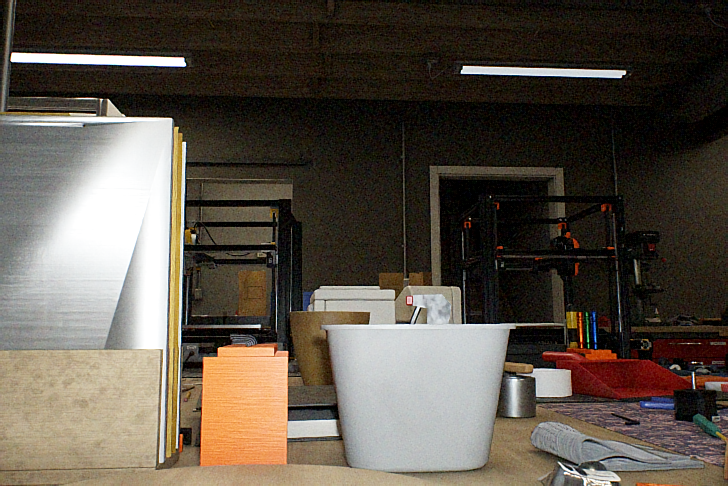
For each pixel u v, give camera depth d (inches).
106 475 21.28
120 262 22.57
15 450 21.17
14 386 21.44
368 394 22.33
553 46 165.34
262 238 259.76
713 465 23.63
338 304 52.85
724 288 202.07
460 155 201.34
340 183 197.05
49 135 22.72
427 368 22.47
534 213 222.43
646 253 180.98
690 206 205.02
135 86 187.78
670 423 33.79
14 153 22.58
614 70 173.78
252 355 22.21
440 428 22.54
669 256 202.12
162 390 22.33
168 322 22.72
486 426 22.88
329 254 193.72
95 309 22.37
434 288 74.33
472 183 309.54
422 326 22.25
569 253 84.23
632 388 51.90
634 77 183.32
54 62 165.88
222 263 103.22
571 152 204.40
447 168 199.84
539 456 25.45
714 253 203.44
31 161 22.60
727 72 157.52
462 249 101.11
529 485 20.72
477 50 163.53
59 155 22.70
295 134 198.09
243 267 257.53
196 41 158.01
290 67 175.65
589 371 52.69
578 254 84.30
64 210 22.56
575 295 197.95
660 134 207.67
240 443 21.76
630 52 166.82
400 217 197.04
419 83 194.83
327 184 196.68
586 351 58.44
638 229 202.56
